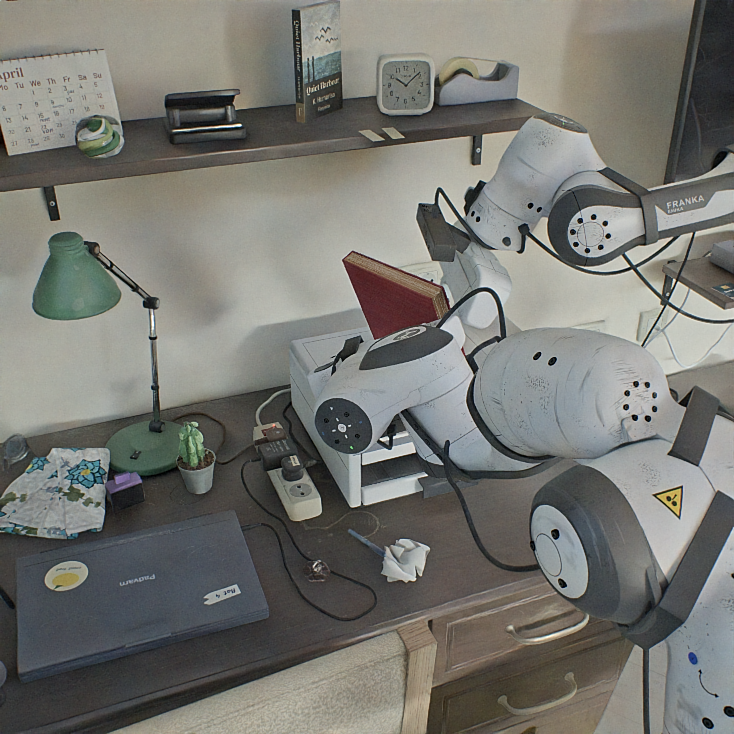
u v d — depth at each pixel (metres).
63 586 1.261
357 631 1.224
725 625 0.575
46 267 1.251
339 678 0.962
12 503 1.427
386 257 1.742
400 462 1.459
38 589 1.257
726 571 0.601
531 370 0.709
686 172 1.641
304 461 1.456
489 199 1.168
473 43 1.595
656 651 1.340
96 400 1.657
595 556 0.586
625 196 1.056
